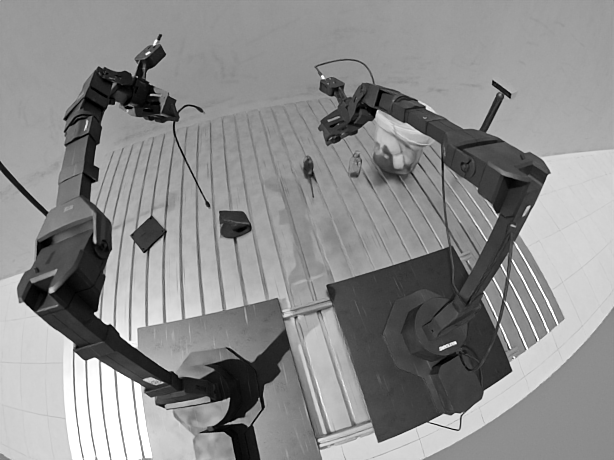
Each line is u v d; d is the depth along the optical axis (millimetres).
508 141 1822
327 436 428
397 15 874
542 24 853
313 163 864
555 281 1403
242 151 912
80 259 171
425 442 988
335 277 641
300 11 810
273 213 753
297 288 628
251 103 1129
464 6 828
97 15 551
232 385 433
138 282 638
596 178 2054
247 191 819
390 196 779
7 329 1221
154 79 876
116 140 1039
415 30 946
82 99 250
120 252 700
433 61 1106
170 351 517
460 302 354
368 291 591
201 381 348
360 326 547
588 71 1139
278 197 785
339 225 725
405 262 628
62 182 220
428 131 329
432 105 1370
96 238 199
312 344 554
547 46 994
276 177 832
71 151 235
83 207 207
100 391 469
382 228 716
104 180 878
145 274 652
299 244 709
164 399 310
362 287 597
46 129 808
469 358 488
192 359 501
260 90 1084
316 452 405
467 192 790
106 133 985
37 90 643
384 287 595
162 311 595
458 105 1399
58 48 565
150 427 417
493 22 895
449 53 1069
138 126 1029
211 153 933
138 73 354
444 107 1398
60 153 945
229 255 681
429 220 728
